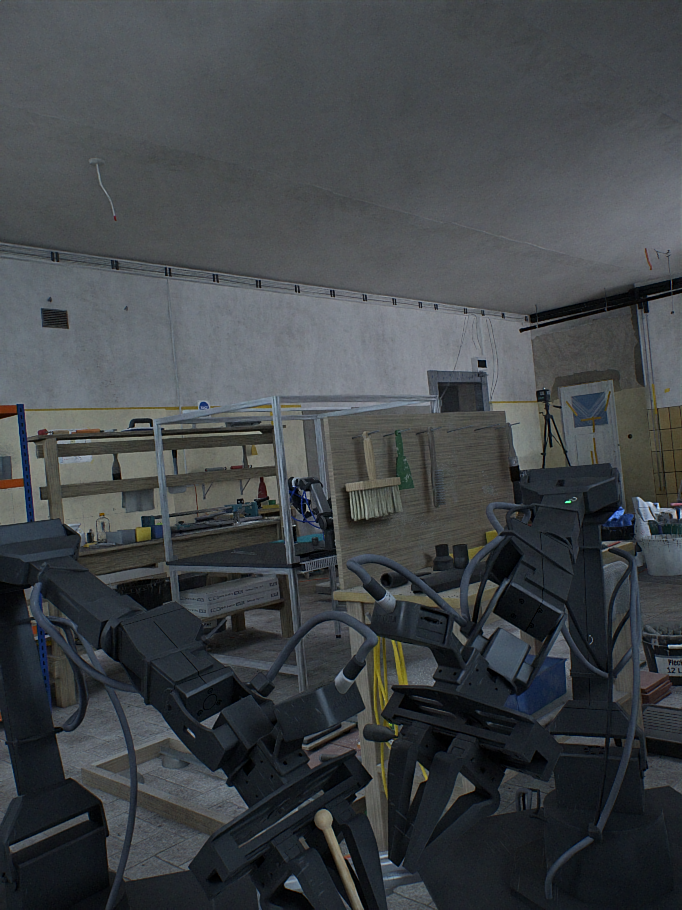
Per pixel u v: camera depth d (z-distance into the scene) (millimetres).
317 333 9186
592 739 3007
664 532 6722
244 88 4347
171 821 2649
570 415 12428
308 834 571
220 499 7970
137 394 7374
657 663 3577
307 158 5407
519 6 3816
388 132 5112
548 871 855
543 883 853
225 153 5190
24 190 5496
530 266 9314
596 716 863
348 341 9565
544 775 517
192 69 4095
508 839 973
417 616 539
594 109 5077
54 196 5658
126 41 3783
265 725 566
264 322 8600
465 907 838
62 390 6838
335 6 3662
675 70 4659
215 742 551
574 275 10065
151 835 2560
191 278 7931
